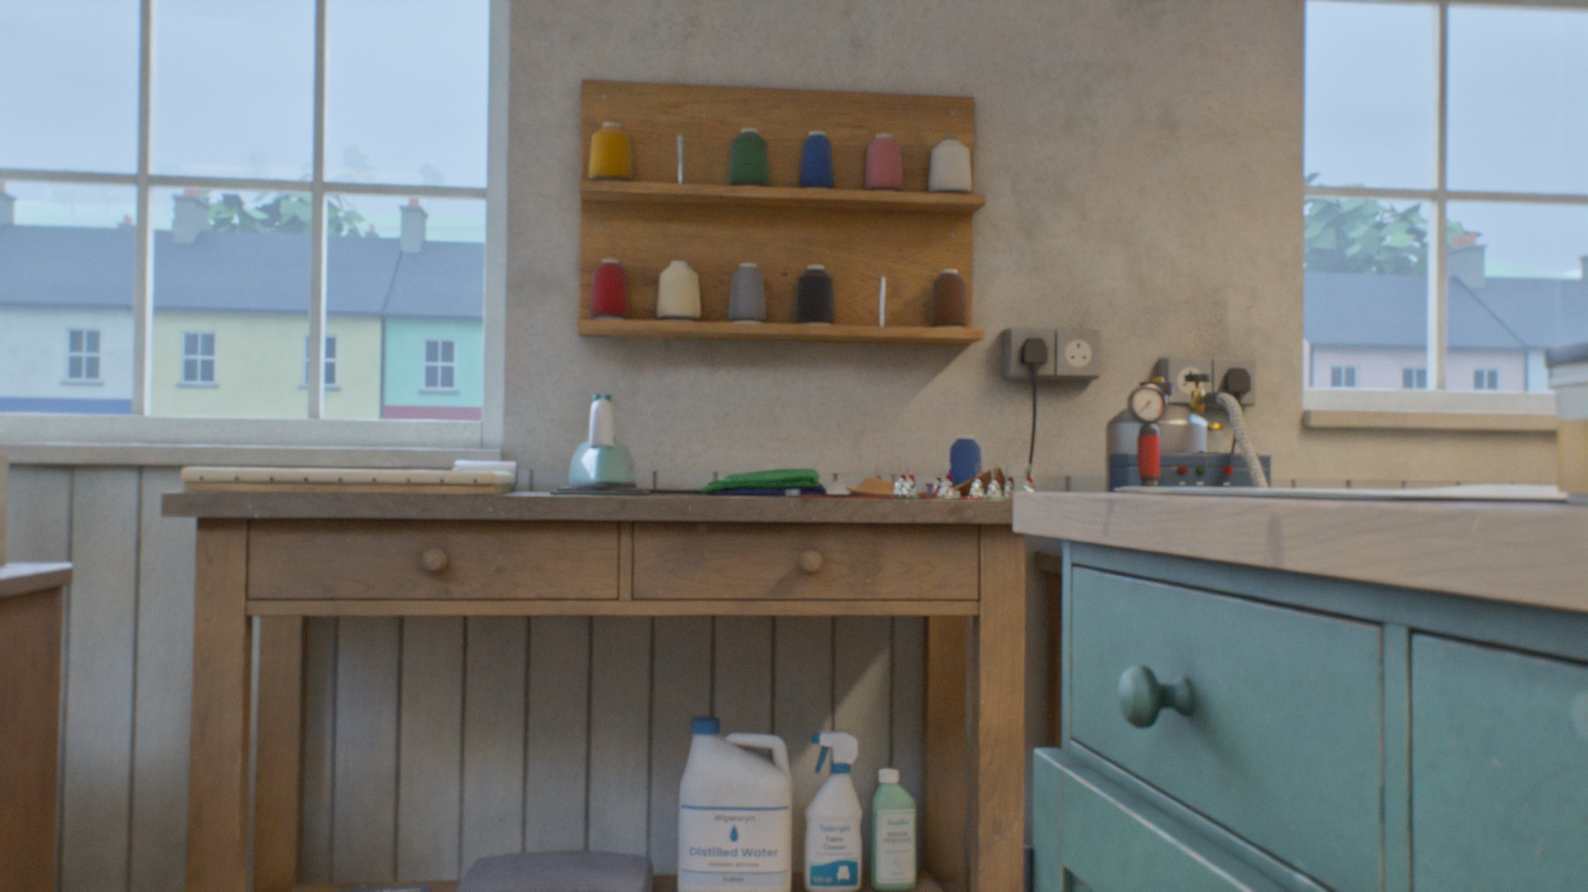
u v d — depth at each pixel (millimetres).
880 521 2081
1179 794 790
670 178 2507
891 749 2556
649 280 2499
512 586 2048
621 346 2508
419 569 2033
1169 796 811
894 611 2114
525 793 2478
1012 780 2126
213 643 1994
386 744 2446
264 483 2004
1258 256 2653
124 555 2402
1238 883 667
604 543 2065
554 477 2490
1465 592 471
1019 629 2132
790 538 2098
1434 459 2685
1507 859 501
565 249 2500
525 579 2051
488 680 2468
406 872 2446
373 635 2447
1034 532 959
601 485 2081
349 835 2435
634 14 2524
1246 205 2652
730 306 2463
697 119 2515
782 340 2526
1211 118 2648
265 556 2009
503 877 2196
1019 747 2128
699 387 2523
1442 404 2977
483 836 2462
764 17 2552
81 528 2395
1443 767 539
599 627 2494
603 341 2505
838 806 2323
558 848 2476
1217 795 740
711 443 2523
